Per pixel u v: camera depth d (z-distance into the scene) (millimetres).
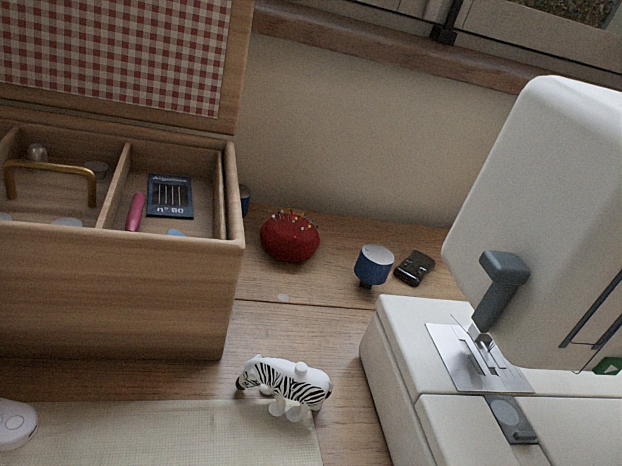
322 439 342
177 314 338
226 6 412
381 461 339
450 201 715
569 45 696
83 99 418
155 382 347
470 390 317
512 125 260
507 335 244
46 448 287
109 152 430
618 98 231
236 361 383
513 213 251
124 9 395
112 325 332
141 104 429
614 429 322
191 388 351
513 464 276
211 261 314
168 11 403
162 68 421
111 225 356
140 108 432
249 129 593
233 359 384
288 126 599
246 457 315
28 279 295
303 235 507
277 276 493
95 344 340
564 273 214
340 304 480
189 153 446
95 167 404
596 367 249
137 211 367
